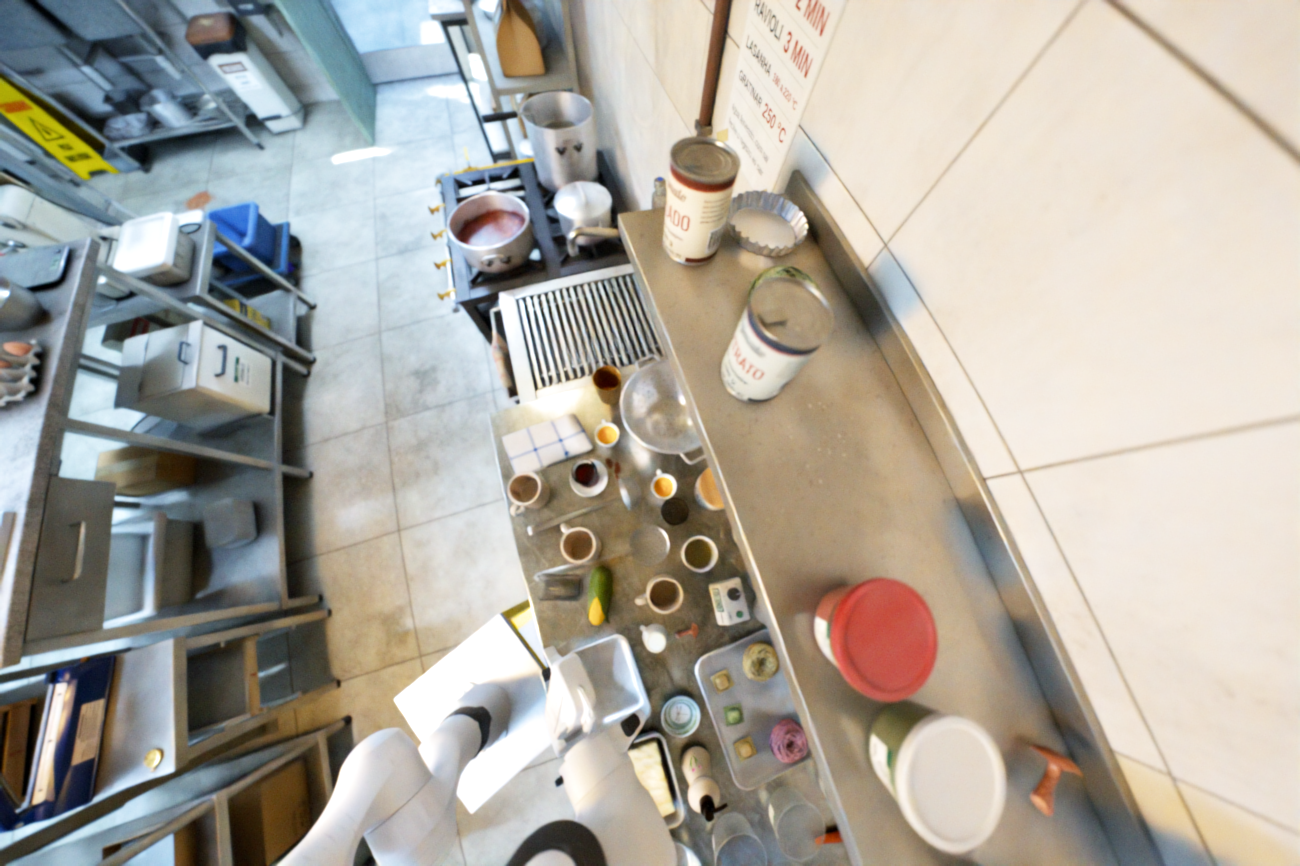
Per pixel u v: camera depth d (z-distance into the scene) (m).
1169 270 0.171
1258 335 0.149
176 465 1.289
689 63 0.587
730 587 0.789
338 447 1.658
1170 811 0.228
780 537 0.321
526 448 0.862
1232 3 0.126
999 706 0.293
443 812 0.490
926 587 0.320
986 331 0.282
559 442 0.876
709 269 0.403
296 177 2.149
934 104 0.257
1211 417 0.171
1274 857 0.180
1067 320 0.225
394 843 0.433
